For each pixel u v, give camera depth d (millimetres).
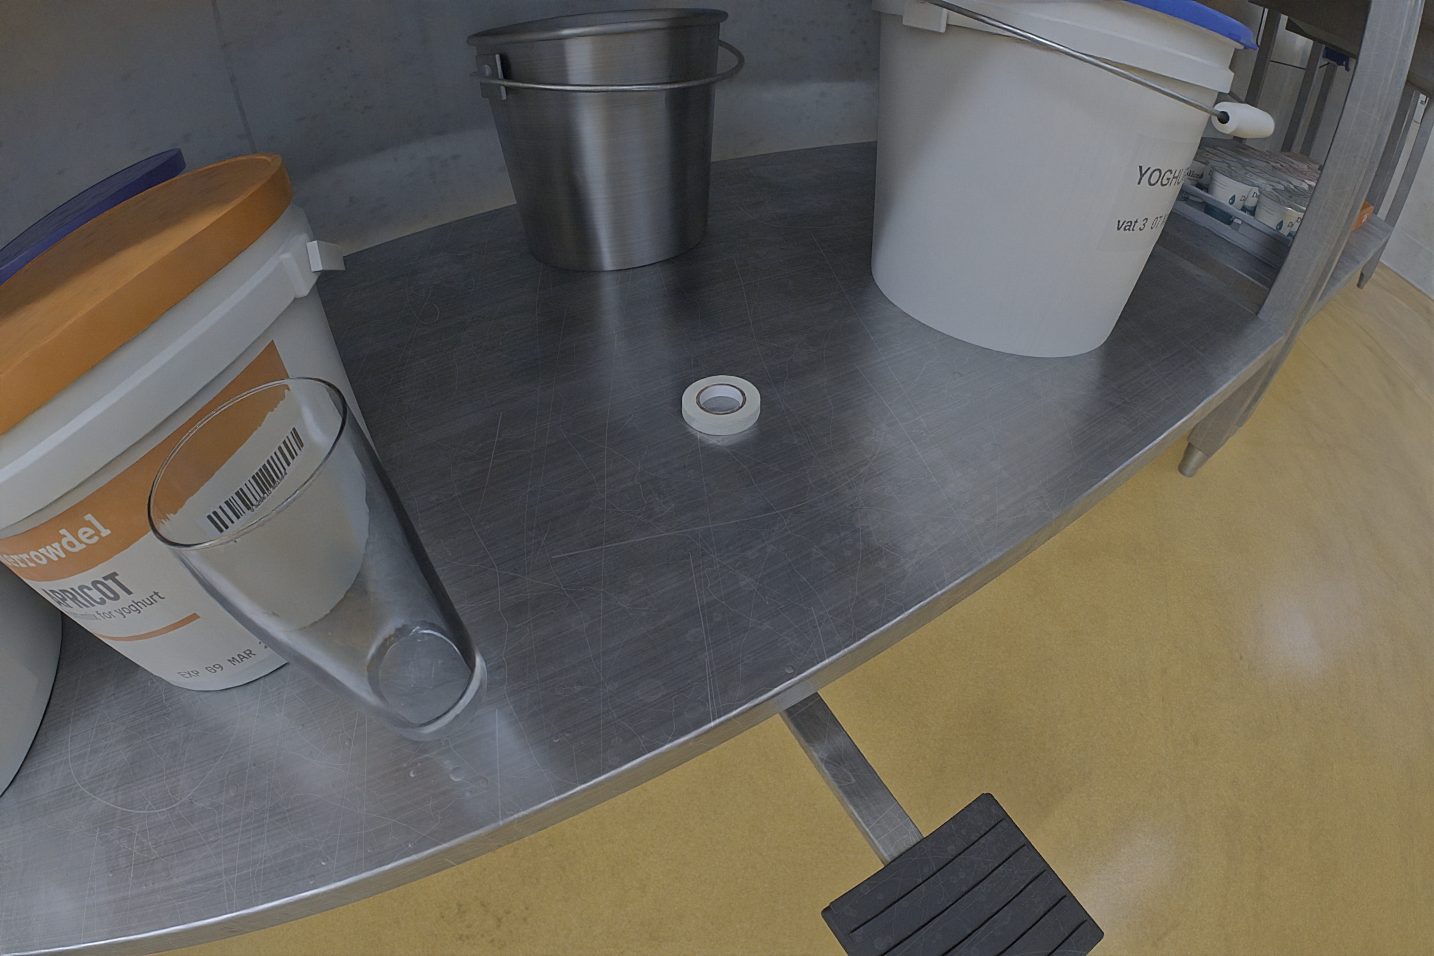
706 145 473
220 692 216
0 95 240
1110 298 375
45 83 276
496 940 324
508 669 239
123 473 135
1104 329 405
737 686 237
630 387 378
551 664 242
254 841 170
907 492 314
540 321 439
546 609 262
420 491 313
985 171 327
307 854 172
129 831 156
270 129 482
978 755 428
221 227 146
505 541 289
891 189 403
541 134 403
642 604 265
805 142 858
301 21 428
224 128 449
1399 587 496
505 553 284
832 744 300
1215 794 375
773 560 283
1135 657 480
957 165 337
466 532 293
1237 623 494
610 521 300
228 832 170
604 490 315
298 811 183
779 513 304
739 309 447
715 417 344
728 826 395
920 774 420
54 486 112
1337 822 324
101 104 339
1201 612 508
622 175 432
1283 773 373
